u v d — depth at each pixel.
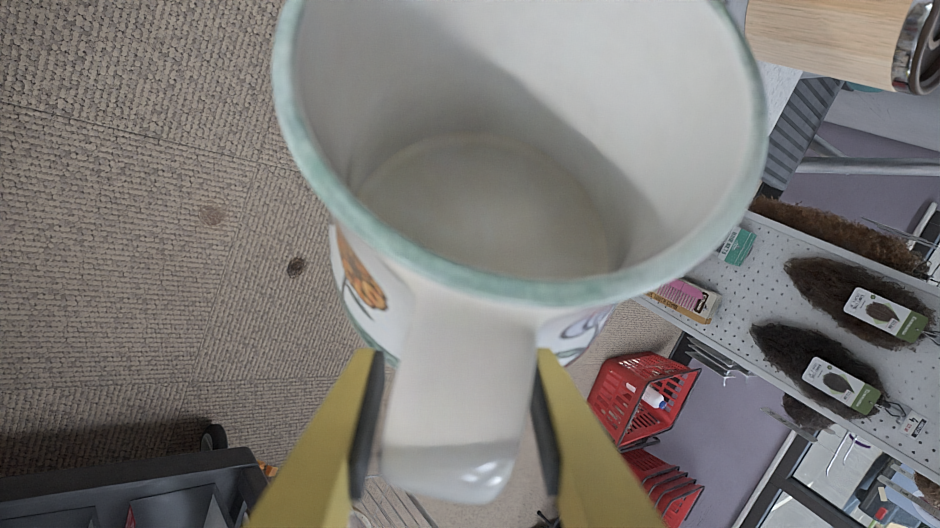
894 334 1.188
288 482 0.077
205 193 1.055
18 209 0.887
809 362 1.324
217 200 1.075
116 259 1.009
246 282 1.187
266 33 1.000
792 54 0.335
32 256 0.927
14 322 0.953
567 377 0.103
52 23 0.817
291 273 1.244
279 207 1.160
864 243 1.339
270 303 1.245
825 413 1.331
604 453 0.083
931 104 1.664
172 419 1.220
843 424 1.304
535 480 2.456
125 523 1.082
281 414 1.403
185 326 1.146
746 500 2.466
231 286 1.170
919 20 0.275
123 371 1.106
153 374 1.148
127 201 0.979
